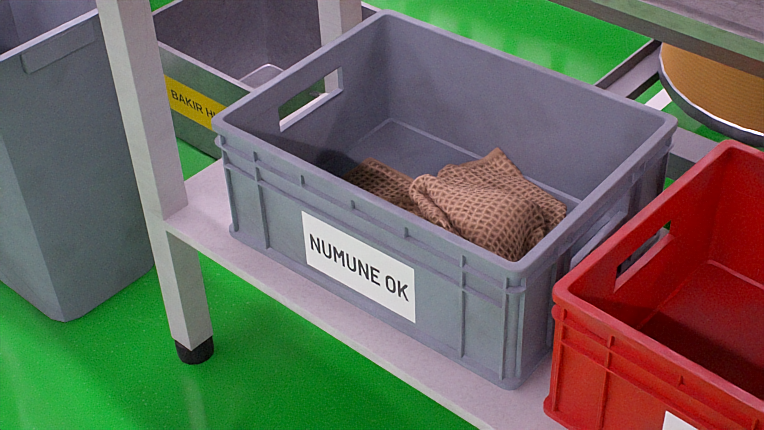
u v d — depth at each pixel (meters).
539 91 1.249
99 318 1.564
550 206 1.250
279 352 1.501
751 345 1.115
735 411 0.883
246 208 1.237
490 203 1.193
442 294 1.082
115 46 1.186
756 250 1.159
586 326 0.962
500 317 1.041
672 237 1.110
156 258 1.391
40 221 1.433
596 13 0.651
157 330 1.541
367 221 1.088
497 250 1.157
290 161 1.121
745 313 1.149
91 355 1.509
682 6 0.587
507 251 1.168
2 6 1.562
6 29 1.582
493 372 1.092
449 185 1.236
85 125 1.414
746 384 1.076
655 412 0.954
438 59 1.328
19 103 1.320
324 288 1.205
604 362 0.961
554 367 1.037
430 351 1.145
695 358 1.104
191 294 1.419
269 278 1.239
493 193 1.214
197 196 1.357
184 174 1.814
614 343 0.947
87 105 1.402
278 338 1.521
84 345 1.524
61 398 1.452
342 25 1.430
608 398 0.990
